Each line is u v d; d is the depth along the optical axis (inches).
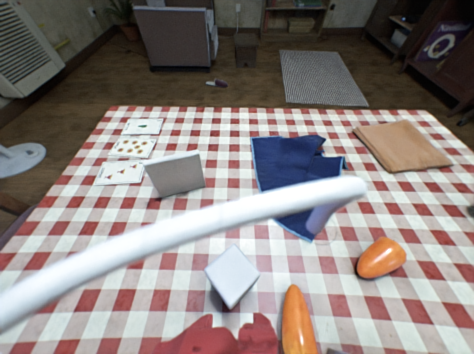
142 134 19.05
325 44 112.70
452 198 14.77
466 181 15.74
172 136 18.88
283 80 86.13
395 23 98.75
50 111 70.66
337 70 91.93
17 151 56.33
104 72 89.87
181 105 73.65
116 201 14.40
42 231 13.01
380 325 10.10
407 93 79.42
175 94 78.50
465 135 63.49
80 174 15.95
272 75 88.98
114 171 16.08
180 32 75.14
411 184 15.51
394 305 10.62
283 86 82.86
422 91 80.20
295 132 19.34
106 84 83.16
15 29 64.19
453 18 74.95
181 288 10.96
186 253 12.14
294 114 21.20
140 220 13.48
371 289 11.03
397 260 10.73
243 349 3.40
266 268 11.63
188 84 83.55
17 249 12.34
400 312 10.45
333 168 15.33
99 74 88.60
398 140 18.23
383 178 15.86
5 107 65.31
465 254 12.34
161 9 70.49
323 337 9.75
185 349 3.44
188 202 14.39
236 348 3.43
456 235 13.05
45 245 12.46
